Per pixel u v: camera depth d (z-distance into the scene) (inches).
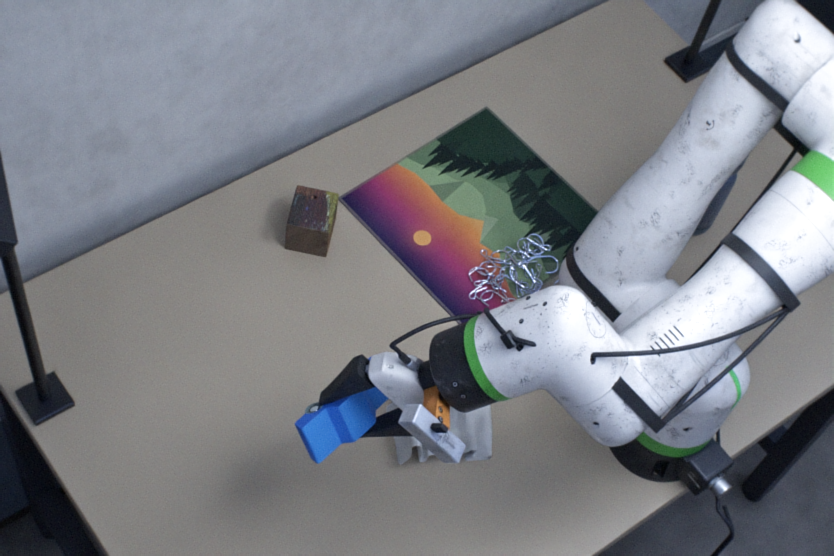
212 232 78.29
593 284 68.82
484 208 81.72
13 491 97.23
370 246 79.21
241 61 74.39
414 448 72.43
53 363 72.37
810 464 111.29
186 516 68.66
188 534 68.15
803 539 107.47
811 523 108.34
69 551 90.15
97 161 73.16
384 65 84.30
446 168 83.01
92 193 75.18
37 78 64.95
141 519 68.26
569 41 90.38
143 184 77.67
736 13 113.83
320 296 76.88
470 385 57.53
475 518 70.68
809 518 108.57
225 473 70.22
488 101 86.54
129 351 73.36
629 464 72.98
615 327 68.18
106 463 69.66
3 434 89.74
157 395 72.15
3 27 60.87
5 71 63.17
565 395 57.16
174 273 76.44
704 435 69.34
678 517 107.09
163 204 80.65
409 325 76.60
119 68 68.25
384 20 80.30
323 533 69.13
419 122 84.84
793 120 59.56
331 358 74.77
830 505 109.46
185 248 77.45
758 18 60.21
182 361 73.45
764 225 57.78
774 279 57.38
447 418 58.72
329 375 74.17
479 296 78.20
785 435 100.10
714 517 107.50
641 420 58.49
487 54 91.69
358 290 77.43
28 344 65.17
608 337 56.64
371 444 72.23
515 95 87.12
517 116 86.17
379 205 80.81
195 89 73.71
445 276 78.64
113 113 70.79
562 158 84.77
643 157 85.69
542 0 90.68
